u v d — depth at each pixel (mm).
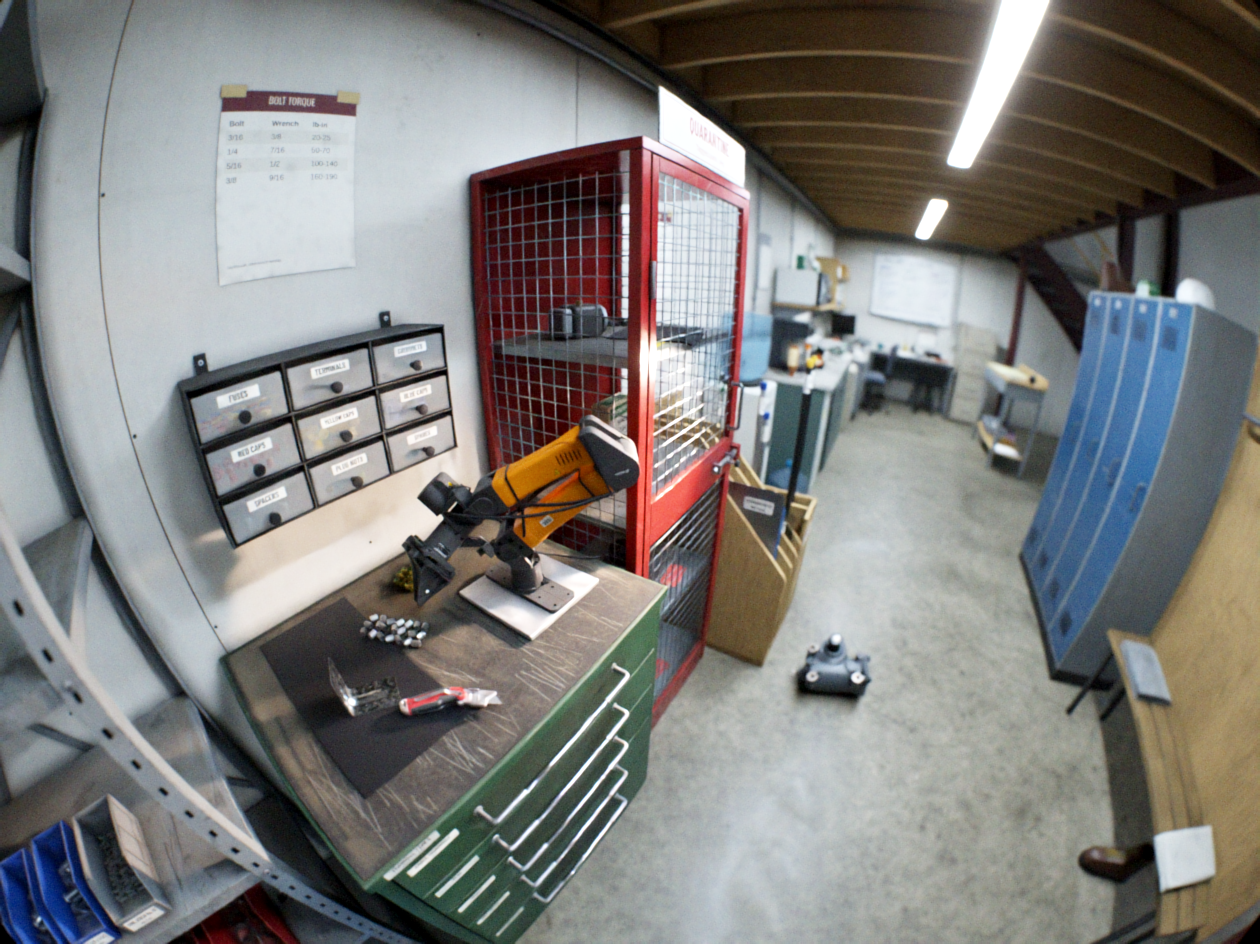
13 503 243
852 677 1522
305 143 563
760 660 1787
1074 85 601
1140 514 1045
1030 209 2228
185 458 540
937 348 5404
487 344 1057
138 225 364
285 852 567
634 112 1335
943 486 3375
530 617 810
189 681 553
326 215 657
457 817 469
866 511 3024
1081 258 3847
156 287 429
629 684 885
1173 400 873
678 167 785
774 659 1839
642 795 1274
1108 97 540
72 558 275
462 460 1127
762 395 1735
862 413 5234
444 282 944
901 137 1806
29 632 123
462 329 1027
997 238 3727
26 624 122
